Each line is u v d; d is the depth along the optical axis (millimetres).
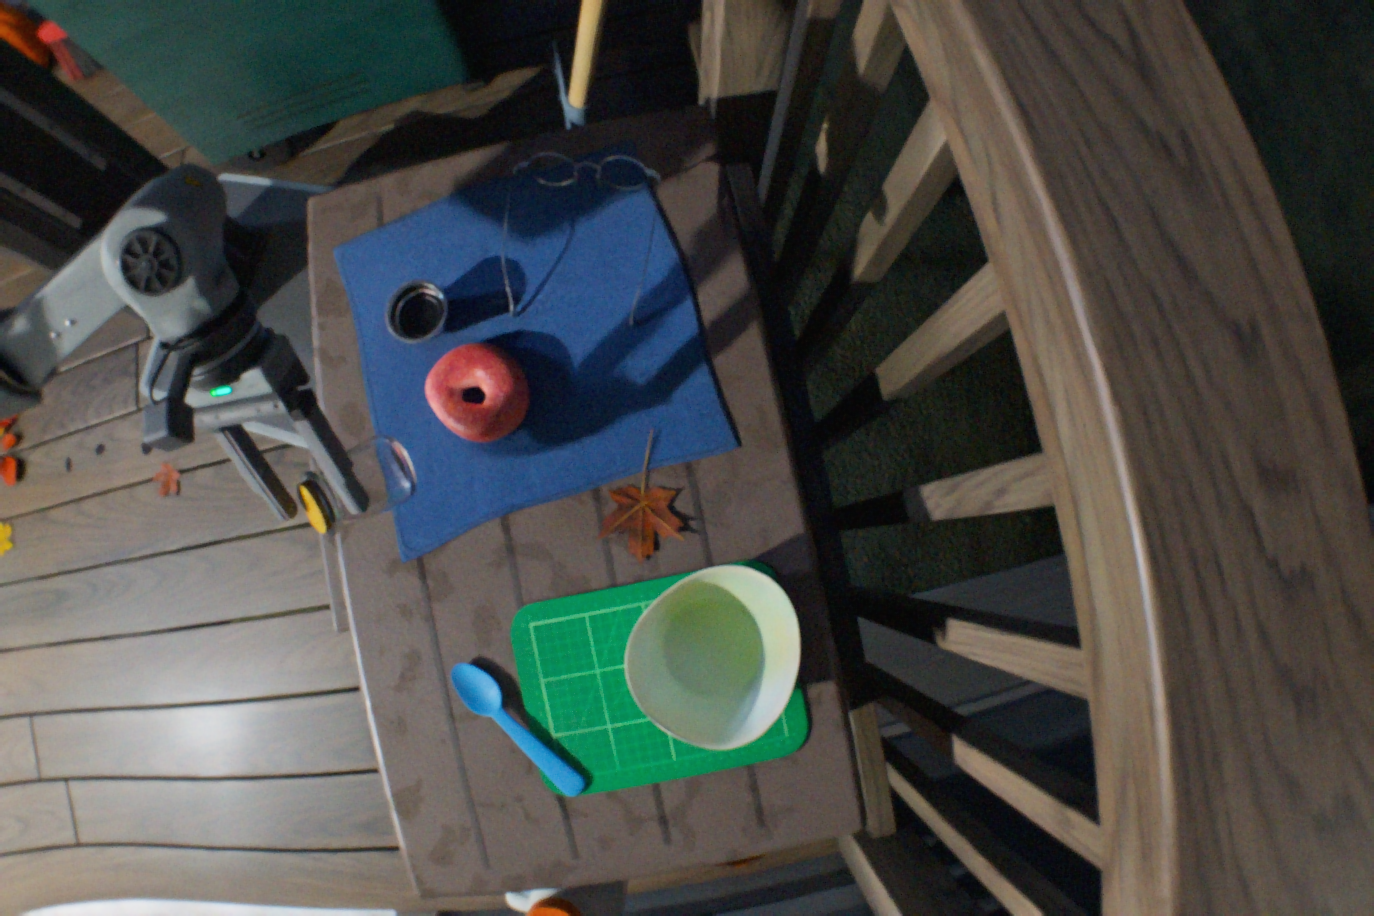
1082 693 378
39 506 1151
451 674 579
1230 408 200
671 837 566
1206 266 208
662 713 530
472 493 608
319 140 1252
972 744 587
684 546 602
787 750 574
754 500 607
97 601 1123
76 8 684
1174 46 222
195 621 1120
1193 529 195
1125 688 209
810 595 595
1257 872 177
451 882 559
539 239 642
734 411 618
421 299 613
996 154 232
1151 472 198
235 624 1120
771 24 736
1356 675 186
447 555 602
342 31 927
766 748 574
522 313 631
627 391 621
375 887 1052
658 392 620
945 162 460
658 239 640
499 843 565
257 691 1103
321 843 1063
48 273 613
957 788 1190
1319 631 189
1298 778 181
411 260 640
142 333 1200
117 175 627
